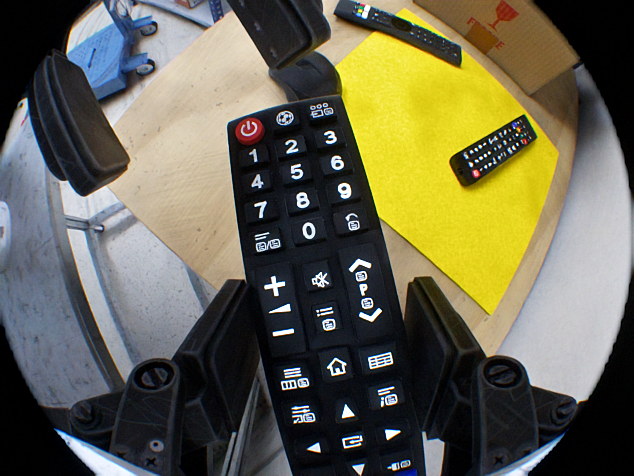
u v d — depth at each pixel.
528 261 0.365
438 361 0.058
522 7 0.219
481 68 0.379
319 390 0.081
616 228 0.237
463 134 0.364
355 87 0.354
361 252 0.087
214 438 0.056
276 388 0.083
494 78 0.380
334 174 0.094
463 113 0.366
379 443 0.073
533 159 0.375
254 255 0.095
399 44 0.367
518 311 0.359
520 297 0.360
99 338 0.366
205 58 0.345
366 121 0.352
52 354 0.312
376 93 0.356
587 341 0.215
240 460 0.585
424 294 0.078
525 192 0.368
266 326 0.085
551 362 0.264
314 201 0.091
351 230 0.088
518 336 0.363
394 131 0.354
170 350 1.159
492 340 0.352
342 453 0.076
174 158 0.333
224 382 0.062
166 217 0.328
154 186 0.329
